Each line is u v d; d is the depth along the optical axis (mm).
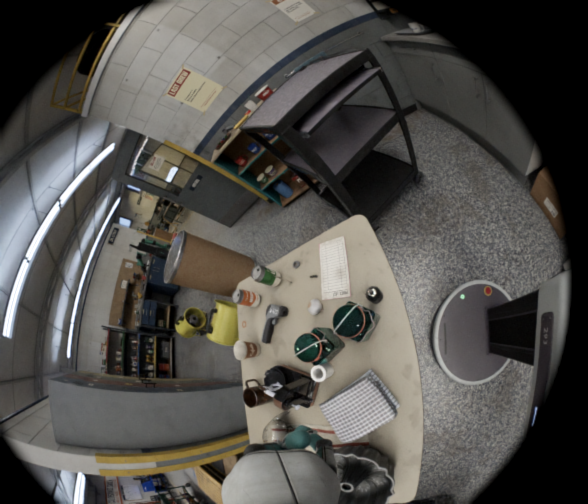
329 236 598
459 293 514
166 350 3474
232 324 1703
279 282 708
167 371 3454
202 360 2528
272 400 582
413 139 898
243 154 1372
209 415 1123
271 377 565
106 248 3418
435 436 447
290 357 593
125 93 603
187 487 2155
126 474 405
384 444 272
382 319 408
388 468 195
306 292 617
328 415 366
